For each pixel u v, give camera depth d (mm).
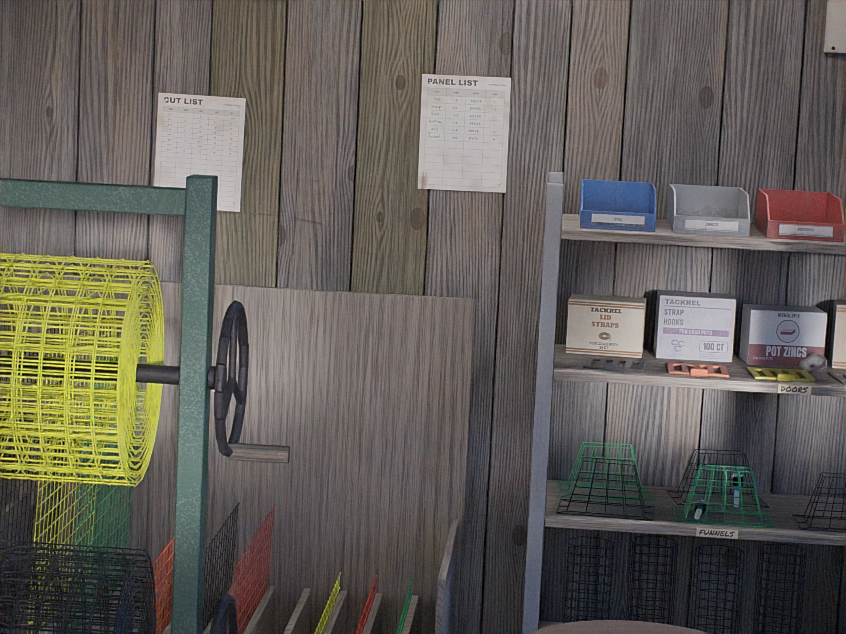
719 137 5134
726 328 4925
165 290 5126
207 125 5112
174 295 5126
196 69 5099
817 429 5108
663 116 5034
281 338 5121
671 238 4632
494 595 5221
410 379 5112
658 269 5084
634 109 5037
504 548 5203
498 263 5110
